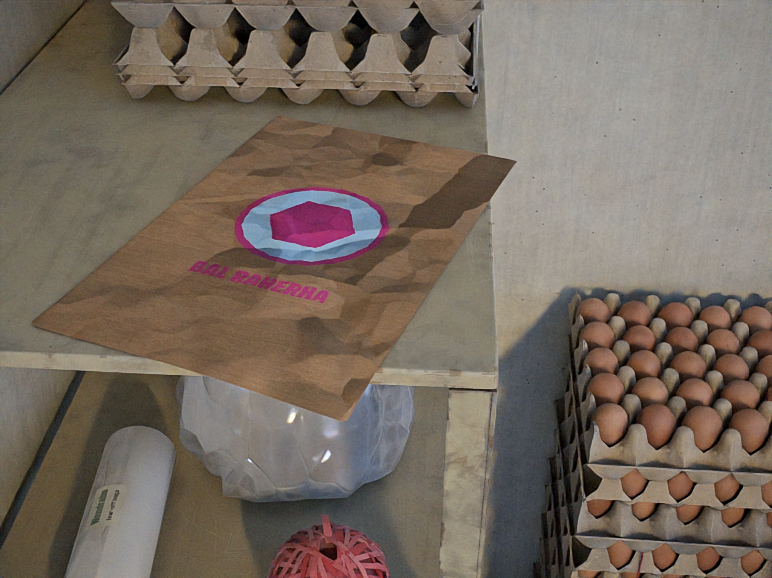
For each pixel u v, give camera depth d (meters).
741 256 1.298
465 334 0.621
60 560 0.931
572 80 1.185
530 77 1.186
